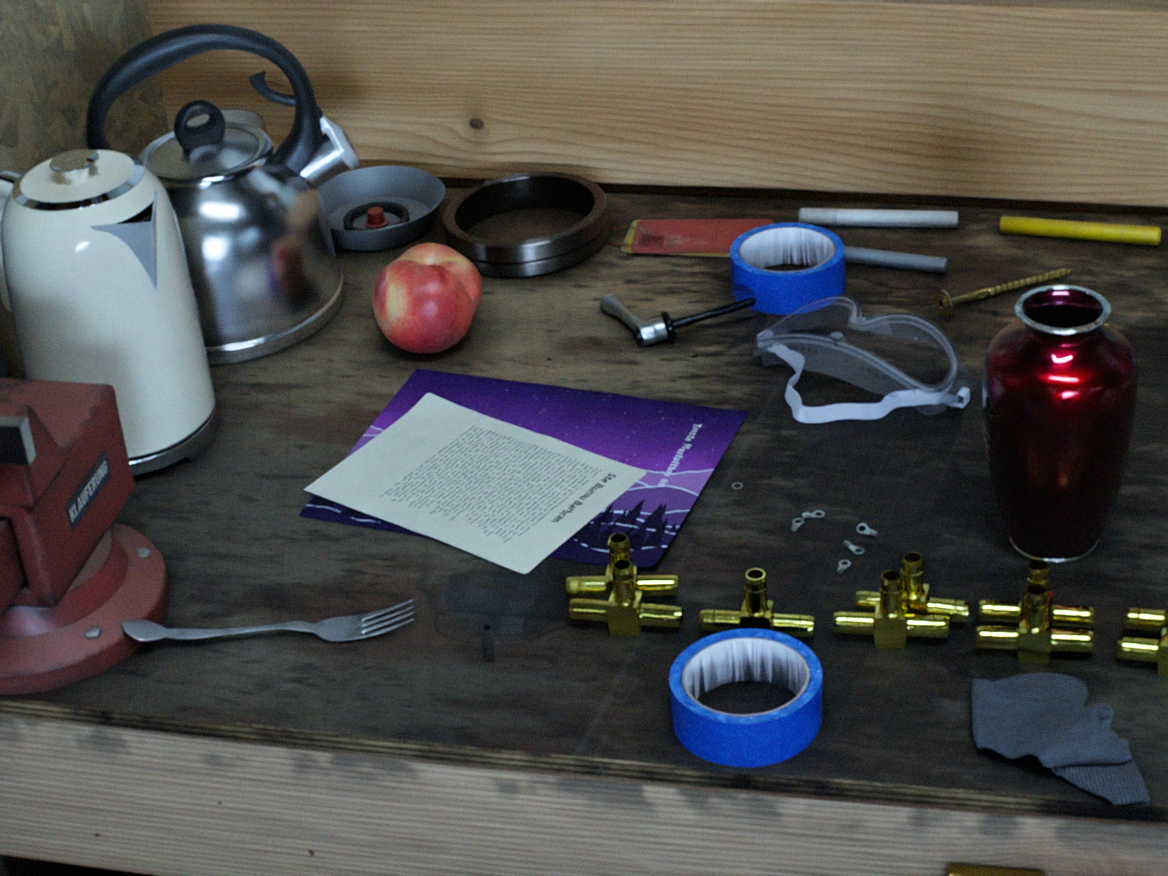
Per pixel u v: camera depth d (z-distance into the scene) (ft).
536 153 6.902
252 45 6.053
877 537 5.313
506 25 6.693
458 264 6.114
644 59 6.651
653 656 5.010
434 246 6.157
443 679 5.000
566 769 4.759
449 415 5.900
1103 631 4.947
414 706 4.929
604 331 6.211
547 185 6.805
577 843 4.875
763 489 5.517
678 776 4.698
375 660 5.075
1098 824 4.522
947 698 4.805
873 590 5.144
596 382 5.992
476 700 4.930
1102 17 6.248
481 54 6.764
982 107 6.483
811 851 4.735
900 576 4.888
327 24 6.826
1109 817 4.499
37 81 7.168
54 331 5.544
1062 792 4.526
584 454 5.699
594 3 6.590
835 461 5.593
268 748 4.936
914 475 5.514
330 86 6.939
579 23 6.636
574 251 6.493
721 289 6.355
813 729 4.716
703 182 6.825
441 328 6.040
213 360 6.215
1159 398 5.713
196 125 6.369
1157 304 6.105
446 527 5.475
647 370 6.023
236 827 5.097
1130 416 4.962
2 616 5.075
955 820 4.600
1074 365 4.870
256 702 4.981
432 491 5.614
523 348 6.170
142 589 5.239
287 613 5.248
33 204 5.454
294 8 6.821
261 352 6.232
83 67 7.101
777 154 6.718
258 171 6.149
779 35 6.511
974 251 6.428
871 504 5.427
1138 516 5.295
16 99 7.223
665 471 5.612
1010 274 6.302
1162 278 6.221
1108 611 5.005
